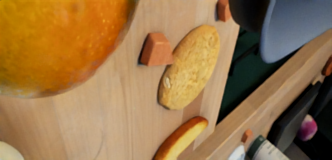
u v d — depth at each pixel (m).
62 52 0.104
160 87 0.354
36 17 0.093
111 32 0.115
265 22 0.101
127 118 0.344
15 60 0.099
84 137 0.307
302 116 1.025
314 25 0.154
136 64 0.305
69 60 0.108
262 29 0.103
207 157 0.642
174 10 0.303
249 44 0.874
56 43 0.101
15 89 0.111
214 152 0.651
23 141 0.252
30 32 0.095
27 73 0.104
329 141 1.240
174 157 0.464
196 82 0.394
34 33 0.095
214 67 0.434
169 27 0.312
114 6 0.109
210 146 0.657
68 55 0.106
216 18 0.368
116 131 0.342
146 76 0.328
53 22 0.096
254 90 0.757
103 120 0.314
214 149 0.653
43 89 0.115
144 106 0.356
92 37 0.108
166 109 0.398
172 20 0.309
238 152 0.758
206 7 0.340
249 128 0.752
